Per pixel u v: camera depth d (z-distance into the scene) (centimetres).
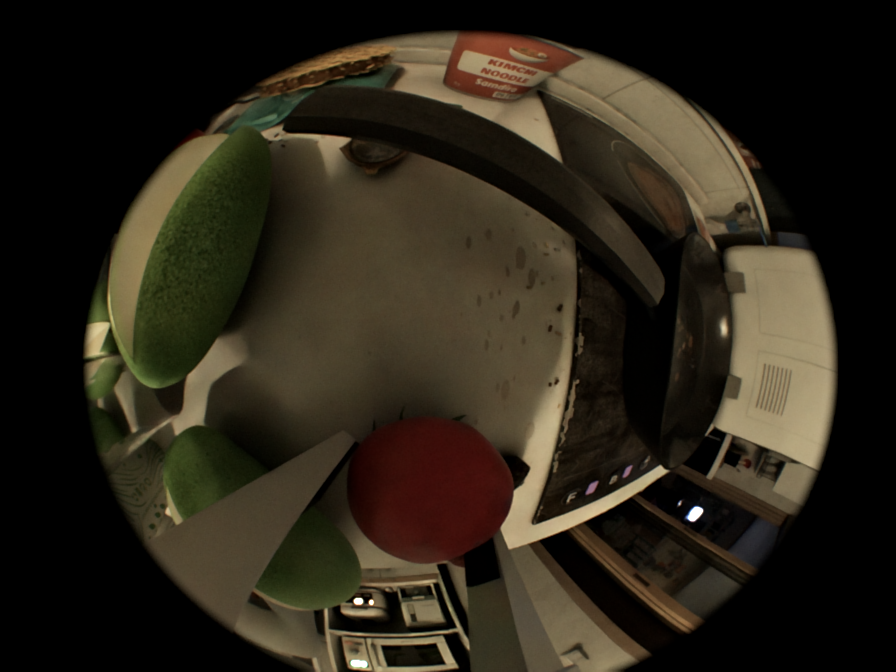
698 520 185.3
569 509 16.3
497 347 11.7
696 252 12.2
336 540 7.7
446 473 5.8
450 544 5.1
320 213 7.9
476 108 7.8
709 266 12.9
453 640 45.8
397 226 9.2
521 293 11.5
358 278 9.2
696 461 94.6
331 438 6.3
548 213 5.1
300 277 8.4
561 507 15.8
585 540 87.7
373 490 5.3
